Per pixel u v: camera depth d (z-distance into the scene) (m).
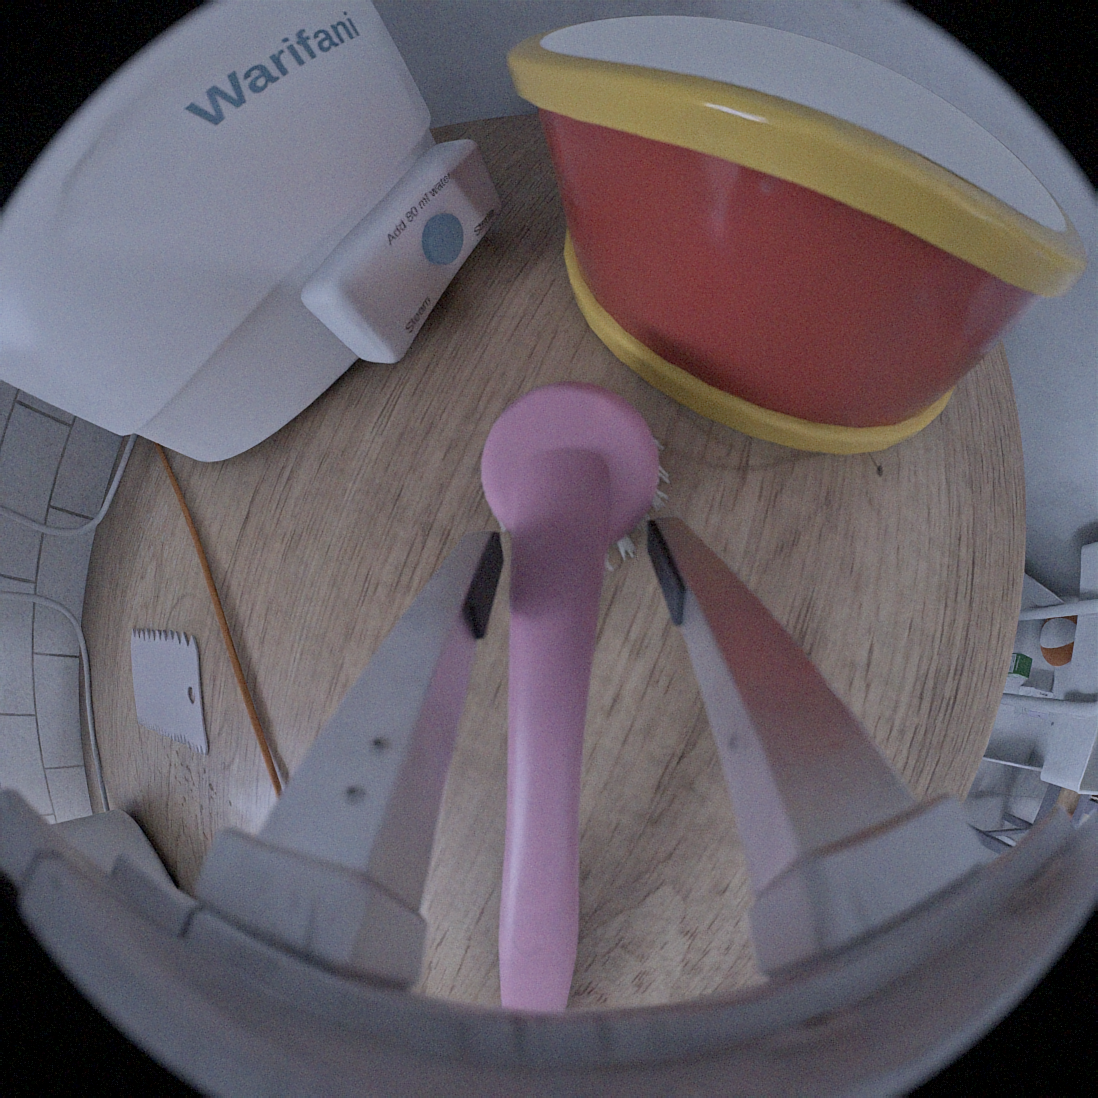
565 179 0.079
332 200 0.084
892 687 0.096
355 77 0.053
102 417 0.084
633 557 0.116
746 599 0.066
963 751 0.083
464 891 0.110
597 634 0.118
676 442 0.124
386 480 0.141
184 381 0.093
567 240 0.133
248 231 0.069
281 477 0.154
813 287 0.058
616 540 0.094
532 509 0.088
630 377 0.130
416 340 0.152
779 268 0.059
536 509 0.088
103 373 0.065
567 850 0.080
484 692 0.121
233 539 0.155
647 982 0.089
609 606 0.119
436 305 0.154
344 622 0.135
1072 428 0.170
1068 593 0.379
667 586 0.082
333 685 0.132
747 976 0.082
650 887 0.100
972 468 0.099
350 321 0.110
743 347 0.088
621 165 0.057
